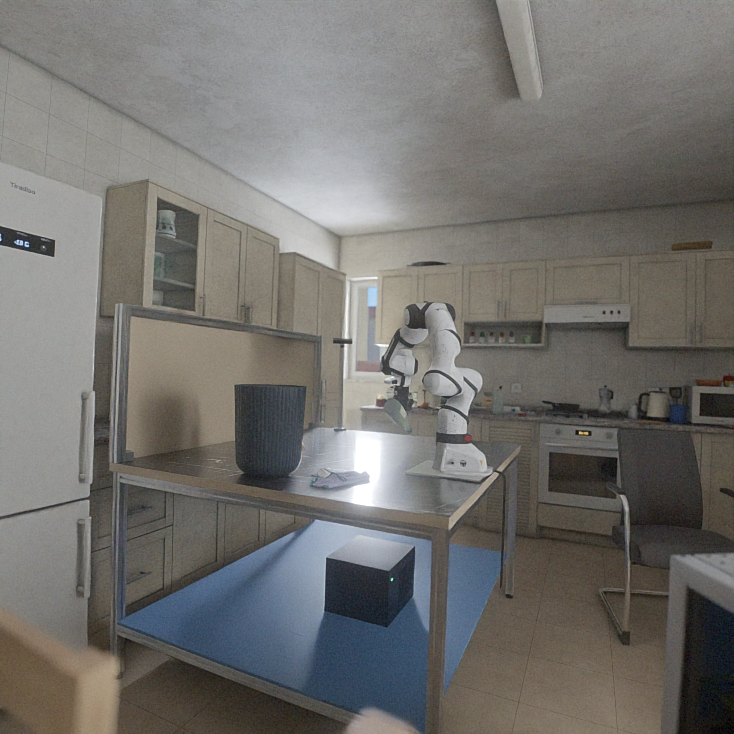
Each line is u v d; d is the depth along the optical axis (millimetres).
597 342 3903
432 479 1670
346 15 1837
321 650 1622
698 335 3323
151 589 2151
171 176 2934
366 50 2044
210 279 2808
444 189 3598
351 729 321
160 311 1928
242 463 1609
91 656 392
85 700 364
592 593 2611
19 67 2100
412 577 2039
